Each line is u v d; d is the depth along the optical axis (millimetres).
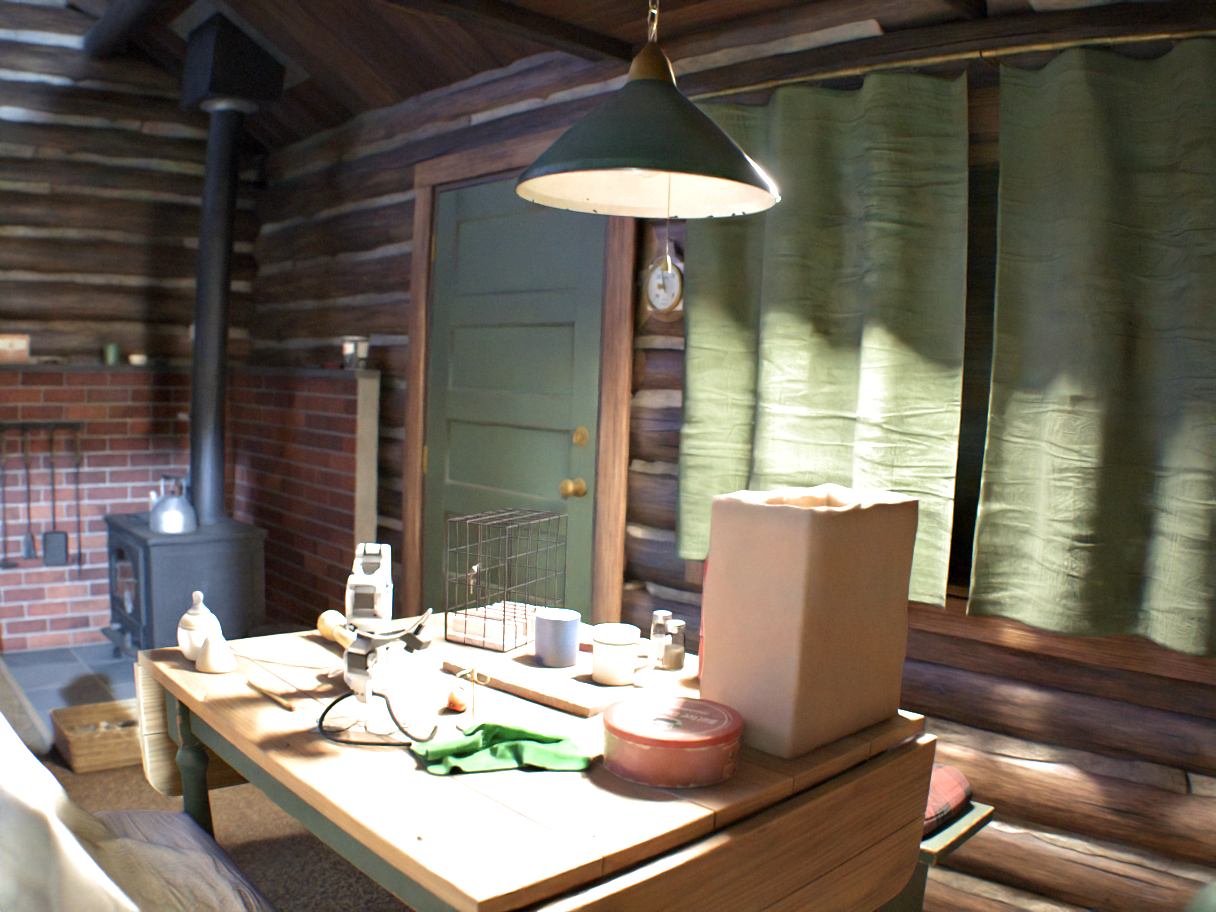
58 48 3769
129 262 4166
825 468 2249
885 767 1426
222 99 3660
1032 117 1860
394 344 3740
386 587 1443
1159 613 1670
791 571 1368
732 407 2426
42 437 3845
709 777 1268
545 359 3065
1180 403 1626
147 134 4155
